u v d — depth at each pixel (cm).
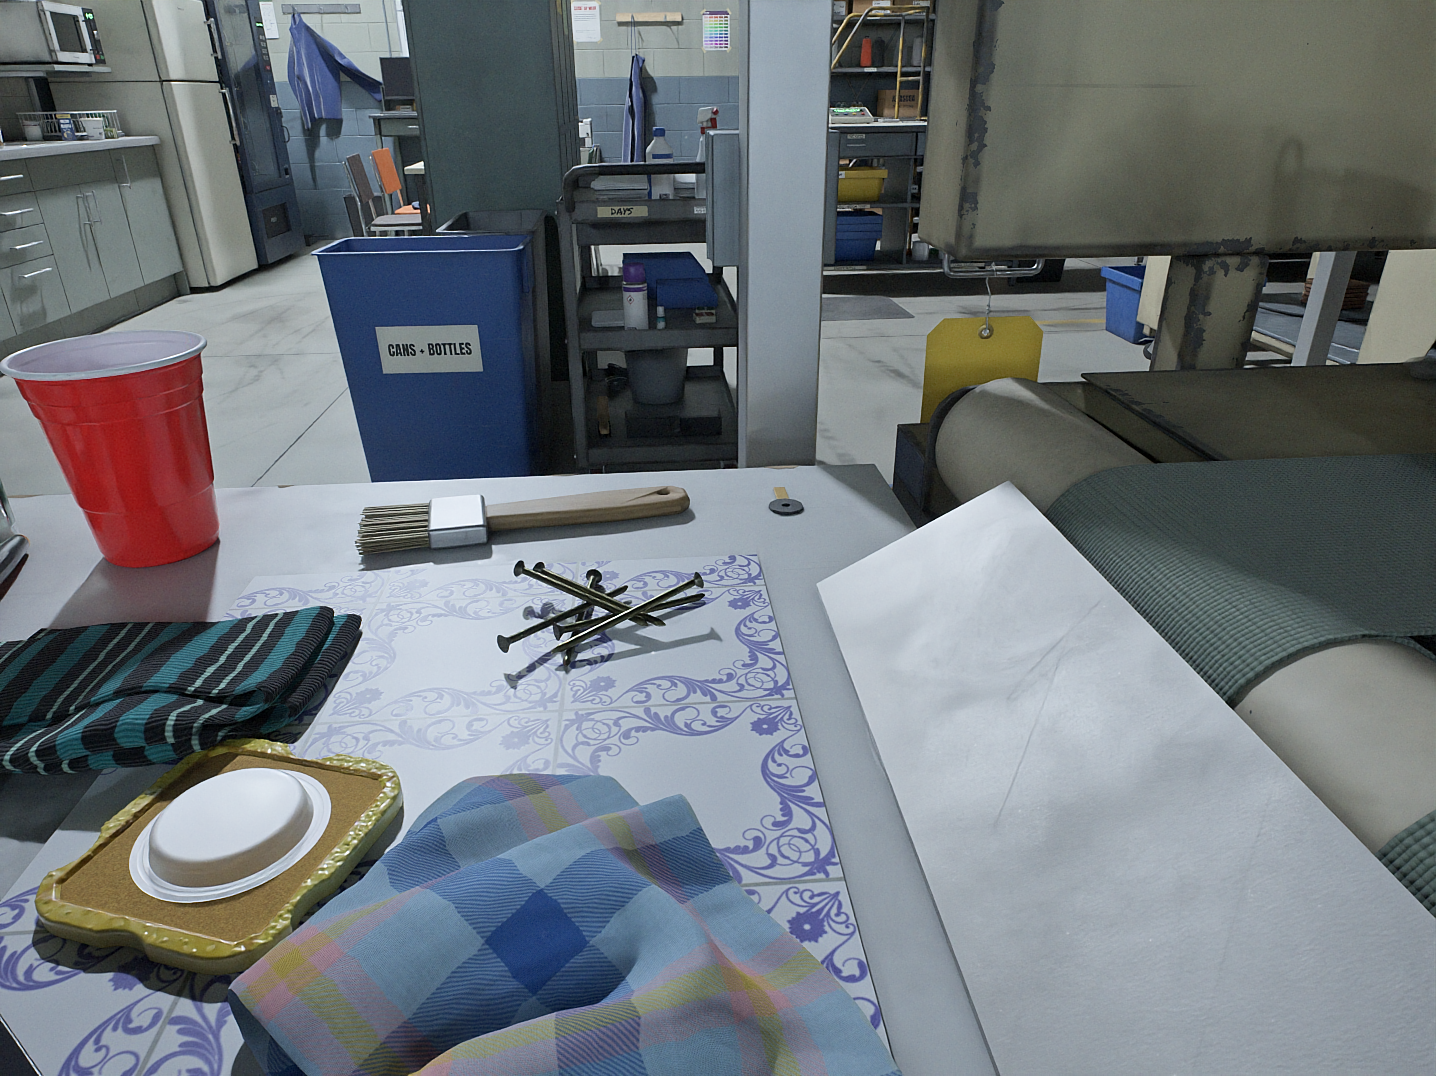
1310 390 56.0
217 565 52.7
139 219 523.1
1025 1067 24.3
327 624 43.8
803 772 35.5
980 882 29.4
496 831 31.9
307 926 27.3
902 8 562.1
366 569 52.0
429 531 53.4
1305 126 56.8
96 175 483.3
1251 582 34.3
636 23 740.9
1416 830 24.6
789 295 71.9
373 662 42.8
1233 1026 22.5
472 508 56.0
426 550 54.1
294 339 467.4
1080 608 37.0
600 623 44.7
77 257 464.0
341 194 778.7
